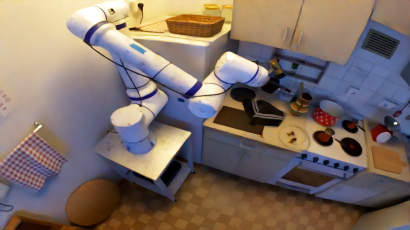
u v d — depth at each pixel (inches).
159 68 22.30
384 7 16.40
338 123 46.42
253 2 26.93
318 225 49.82
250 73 24.69
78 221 40.55
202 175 67.69
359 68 37.24
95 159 46.40
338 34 24.99
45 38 21.71
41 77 24.60
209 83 26.23
